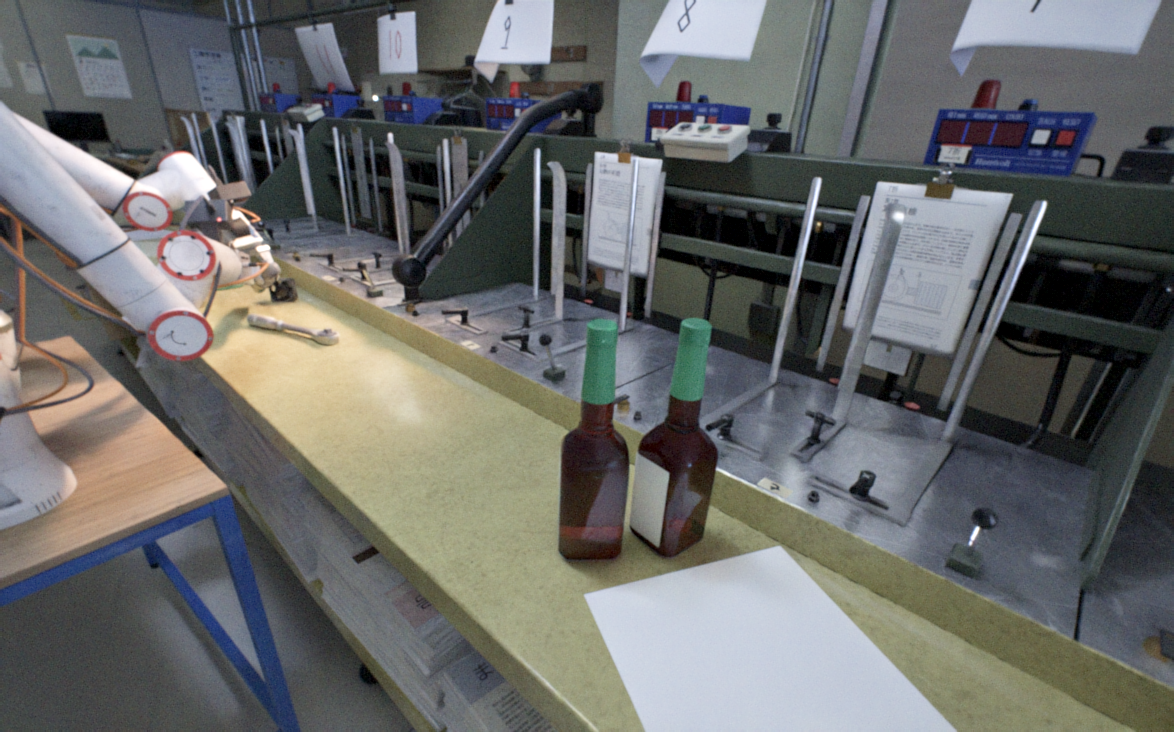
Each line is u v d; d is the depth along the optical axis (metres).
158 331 0.789
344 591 1.051
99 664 1.325
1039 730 0.489
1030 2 0.828
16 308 0.859
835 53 1.822
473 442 0.873
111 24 5.428
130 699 1.252
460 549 0.656
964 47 0.885
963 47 0.886
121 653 1.354
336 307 1.430
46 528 0.729
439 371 1.107
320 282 1.455
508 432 0.906
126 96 5.673
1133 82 1.395
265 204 2.127
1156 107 1.381
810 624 0.580
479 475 0.793
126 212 1.085
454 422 0.926
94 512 0.762
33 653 1.342
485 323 1.203
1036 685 0.530
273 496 1.167
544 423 0.939
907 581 0.597
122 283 0.748
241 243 1.224
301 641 1.411
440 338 1.119
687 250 1.196
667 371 1.018
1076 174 0.869
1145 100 1.390
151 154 5.718
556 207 1.135
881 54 1.737
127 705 1.240
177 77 5.921
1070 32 0.812
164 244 0.858
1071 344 0.841
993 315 0.731
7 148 0.634
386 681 1.013
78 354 1.221
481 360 1.040
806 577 0.642
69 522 0.741
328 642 1.413
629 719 0.479
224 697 1.268
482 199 1.603
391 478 0.776
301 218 2.218
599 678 0.513
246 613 0.925
